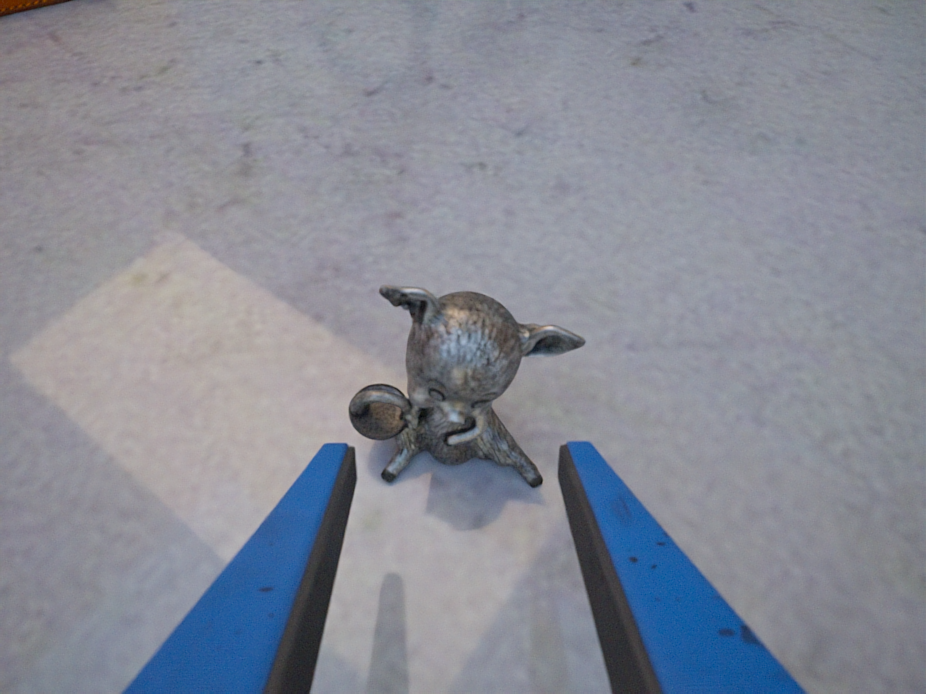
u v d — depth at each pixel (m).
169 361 0.153
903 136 0.197
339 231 0.177
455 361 0.103
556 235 0.174
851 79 0.216
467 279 0.166
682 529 0.126
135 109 0.214
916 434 0.137
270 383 0.148
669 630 0.059
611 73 0.220
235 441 0.140
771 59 0.223
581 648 0.114
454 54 0.229
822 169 0.188
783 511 0.128
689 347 0.152
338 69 0.225
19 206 0.187
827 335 0.153
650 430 0.139
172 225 0.180
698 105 0.208
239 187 0.189
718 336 0.153
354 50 0.232
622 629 0.061
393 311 0.160
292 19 0.247
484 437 0.130
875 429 0.138
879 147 0.194
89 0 0.262
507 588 0.120
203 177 0.192
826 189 0.183
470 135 0.201
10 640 0.116
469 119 0.206
